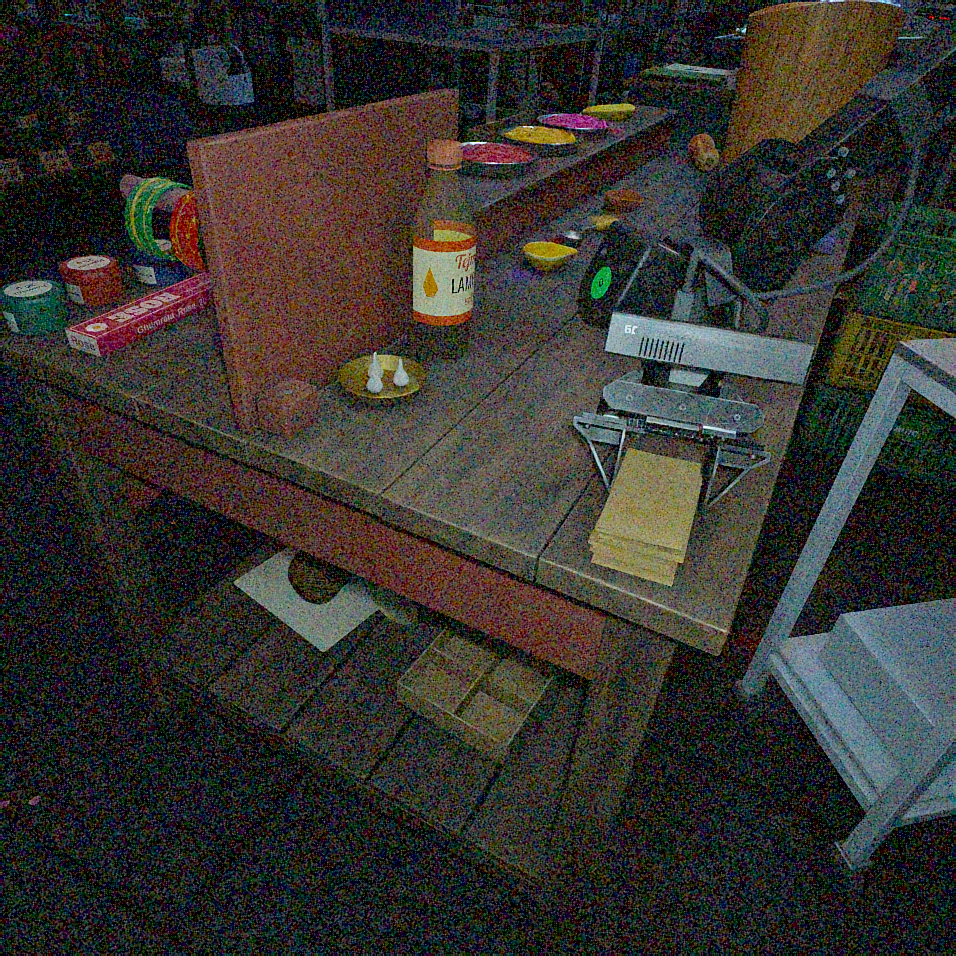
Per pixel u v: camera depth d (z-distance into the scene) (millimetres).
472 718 1009
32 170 2997
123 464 812
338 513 662
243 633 1117
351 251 650
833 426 2096
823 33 1113
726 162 1328
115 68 3079
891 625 1034
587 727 623
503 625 630
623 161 1394
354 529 663
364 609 1166
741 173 477
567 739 994
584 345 788
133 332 733
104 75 6050
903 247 1632
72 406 799
